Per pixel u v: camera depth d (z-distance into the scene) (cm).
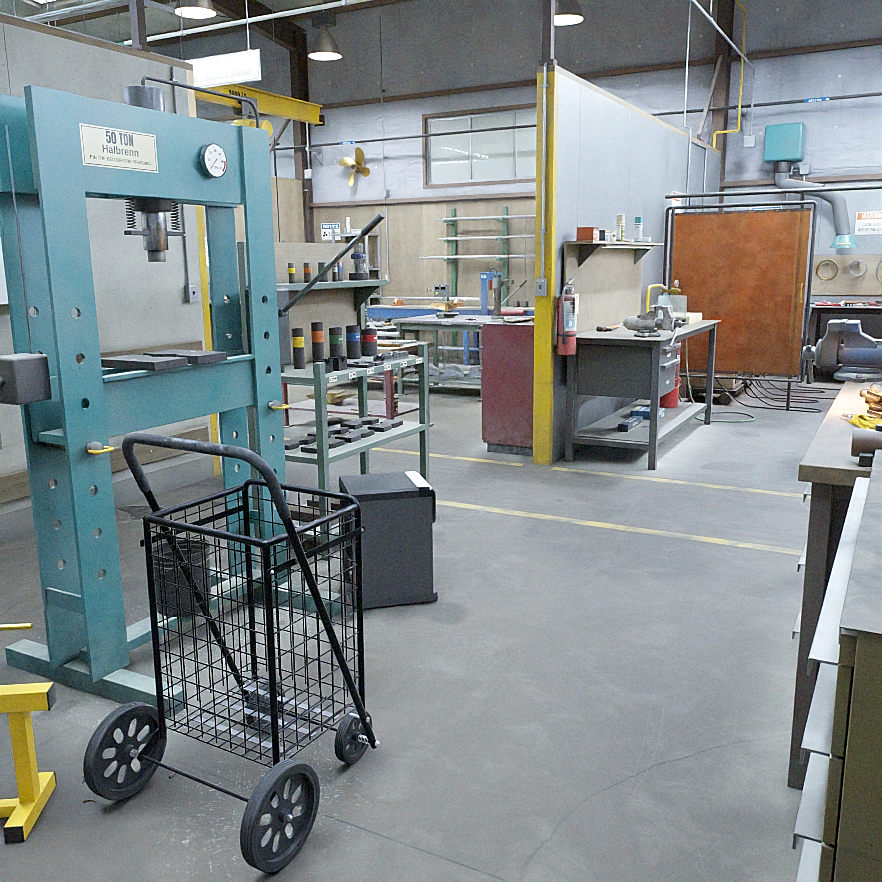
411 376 921.3
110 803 227.5
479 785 233.3
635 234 684.8
